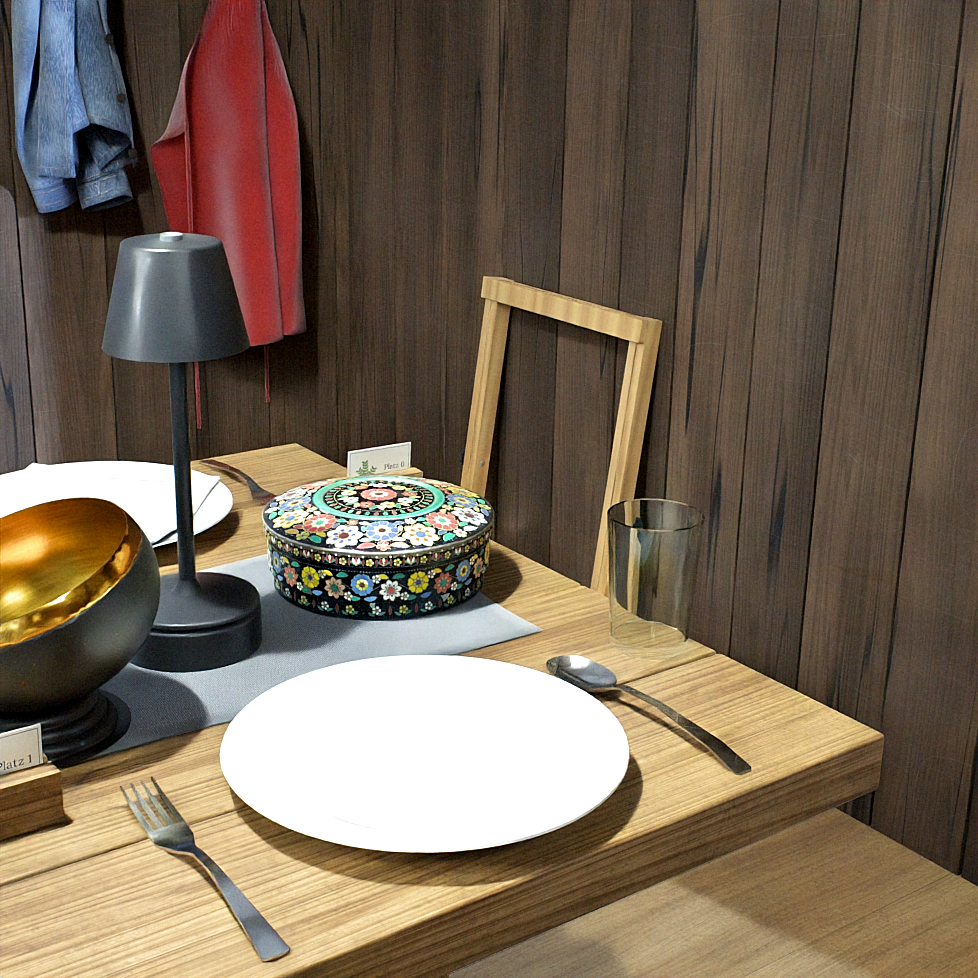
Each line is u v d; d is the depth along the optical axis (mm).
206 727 1076
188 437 1152
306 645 1207
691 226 2512
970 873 2279
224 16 2998
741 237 2425
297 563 1258
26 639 963
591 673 1161
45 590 1122
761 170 2366
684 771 1032
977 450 2132
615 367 2732
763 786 1020
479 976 2044
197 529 1396
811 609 2444
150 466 1566
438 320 3157
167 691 1125
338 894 885
